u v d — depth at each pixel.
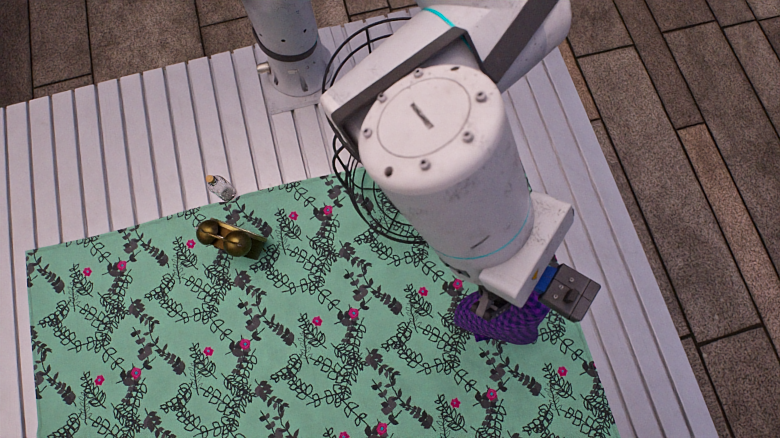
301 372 0.837
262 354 0.847
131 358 0.844
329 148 0.955
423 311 0.869
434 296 0.876
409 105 0.264
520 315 0.577
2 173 0.939
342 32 1.030
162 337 0.854
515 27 0.312
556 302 0.394
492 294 0.453
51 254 0.894
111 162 0.946
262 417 0.819
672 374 0.841
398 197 0.261
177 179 0.937
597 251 0.901
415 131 0.252
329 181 0.936
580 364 0.845
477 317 0.684
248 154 0.951
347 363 0.844
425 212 0.267
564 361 0.846
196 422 0.816
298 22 0.770
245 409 0.822
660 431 0.826
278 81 0.947
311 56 0.878
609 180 0.940
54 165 0.948
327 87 0.972
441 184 0.238
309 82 0.941
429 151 0.241
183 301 0.872
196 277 0.884
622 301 0.876
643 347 0.854
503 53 0.317
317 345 0.851
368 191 0.930
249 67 1.005
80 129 0.965
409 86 0.273
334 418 0.819
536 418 0.820
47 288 0.877
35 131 0.964
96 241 0.901
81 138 0.960
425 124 0.251
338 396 0.829
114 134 0.962
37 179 0.936
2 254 0.894
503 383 0.836
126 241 0.901
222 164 0.945
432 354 0.849
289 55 0.842
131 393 0.828
